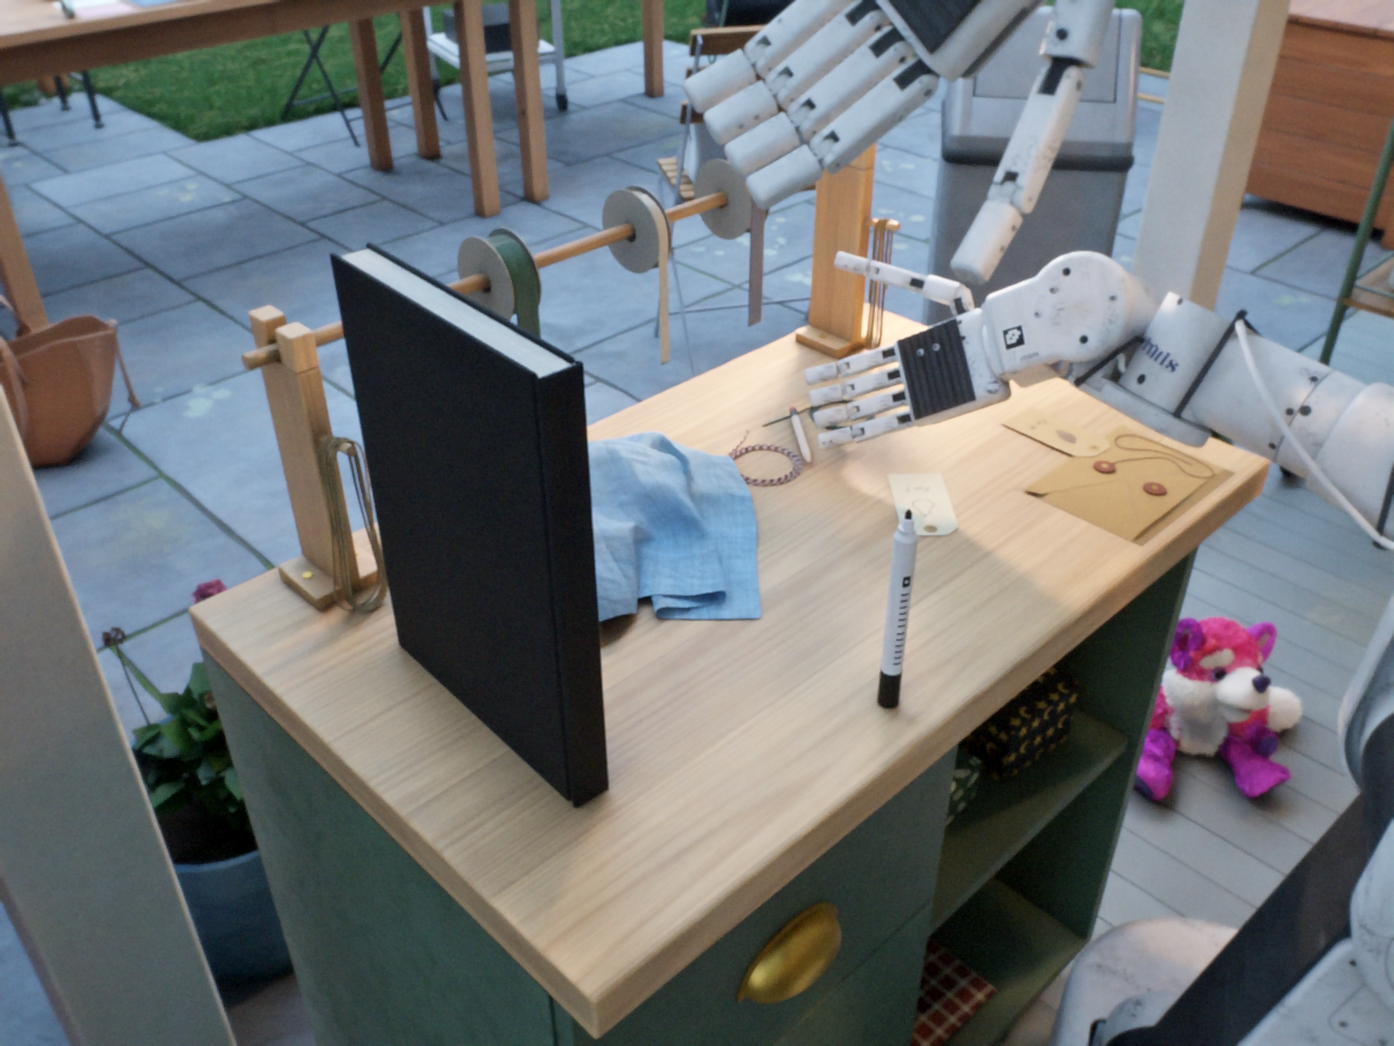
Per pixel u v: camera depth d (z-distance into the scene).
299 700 0.873
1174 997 1.081
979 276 0.459
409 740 0.840
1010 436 1.171
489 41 4.549
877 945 1.008
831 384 1.255
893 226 1.210
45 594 0.917
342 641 0.925
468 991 0.830
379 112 4.085
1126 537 1.035
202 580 2.319
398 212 3.867
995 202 0.463
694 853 0.761
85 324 2.604
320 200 3.953
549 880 0.744
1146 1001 1.090
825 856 0.869
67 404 2.570
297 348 0.849
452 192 4.016
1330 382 0.876
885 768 0.821
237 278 3.454
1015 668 0.906
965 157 2.411
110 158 4.286
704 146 2.685
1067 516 1.062
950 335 1.055
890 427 1.094
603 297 3.352
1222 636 1.830
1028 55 2.399
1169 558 1.046
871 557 1.013
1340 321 2.418
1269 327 3.204
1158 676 1.310
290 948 1.180
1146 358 0.941
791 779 0.811
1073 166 2.390
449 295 0.708
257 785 1.021
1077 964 1.201
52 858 1.014
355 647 0.920
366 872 0.892
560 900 0.732
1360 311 3.284
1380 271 2.494
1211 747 1.932
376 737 0.843
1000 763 1.300
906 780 0.850
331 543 0.914
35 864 1.005
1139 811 1.854
